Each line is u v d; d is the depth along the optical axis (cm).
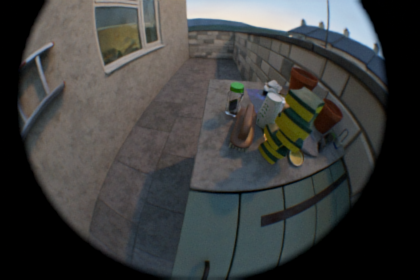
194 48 397.5
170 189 71.8
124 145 105.9
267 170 20.3
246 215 12.6
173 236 31.7
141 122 140.5
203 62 360.1
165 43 208.0
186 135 124.9
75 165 33.0
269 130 21.8
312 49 38.1
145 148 106.7
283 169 19.3
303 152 21.4
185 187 74.7
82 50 45.7
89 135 59.5
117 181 66.2
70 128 38.7
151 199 60.4
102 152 71.9
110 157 81.8
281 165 20.4
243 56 232.9
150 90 176.2
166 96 194.2
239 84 32.7
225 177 20.6
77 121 47.5
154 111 160.5
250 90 51.6
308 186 12.8
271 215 10.6
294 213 8.1
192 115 153.2
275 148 19.4
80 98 52.0
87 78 58.3
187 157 101.8
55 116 24.1
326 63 30.0
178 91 207.3
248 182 18.8
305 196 10.8
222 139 29.9
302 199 10.5
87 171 44.2
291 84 42.9
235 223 11.3
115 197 50.2
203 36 363.5
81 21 31.7
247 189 17.5
